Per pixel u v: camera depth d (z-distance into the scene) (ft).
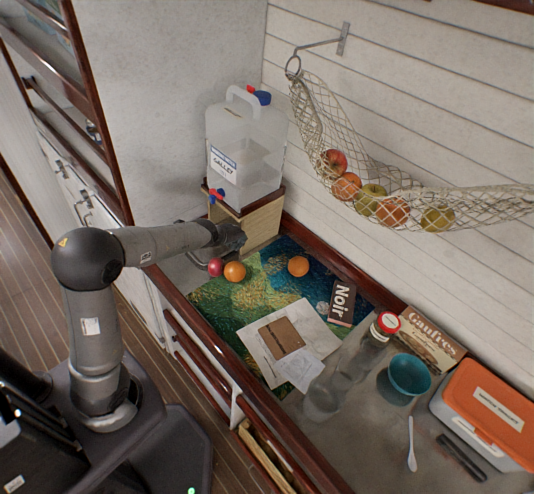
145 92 2.832
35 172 5.612
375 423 2.968
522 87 2.040
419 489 2.666
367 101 2.837
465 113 2.332
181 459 4.421
